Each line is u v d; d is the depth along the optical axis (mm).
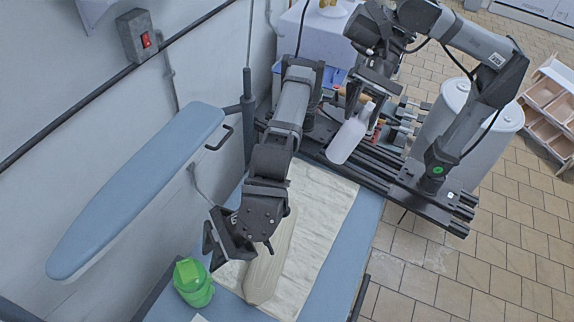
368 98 1054
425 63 3252
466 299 1637
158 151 776
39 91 595
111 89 772
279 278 762
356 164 1010
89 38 658
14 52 520
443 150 769
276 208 451
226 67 1262
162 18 841
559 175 2280
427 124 1789
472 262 1784
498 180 2217
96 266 947
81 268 601
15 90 548
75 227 627
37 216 689
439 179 844
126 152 907
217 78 1230
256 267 719
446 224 839
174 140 803
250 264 734
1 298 419
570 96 2227
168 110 1021
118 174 724
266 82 1708
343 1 1586
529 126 2427
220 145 846
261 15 1368
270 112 1127
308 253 808
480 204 2067
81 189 793
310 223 867
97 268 954
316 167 1000
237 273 765
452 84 1702
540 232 1929
